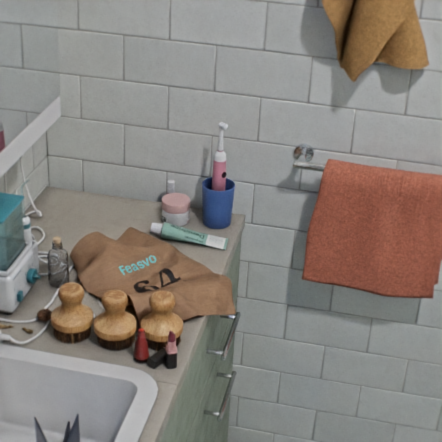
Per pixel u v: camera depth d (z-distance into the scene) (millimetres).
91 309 1609
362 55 1701
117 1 1869
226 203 1926
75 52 1946
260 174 1993
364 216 1887
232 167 1999
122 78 1952
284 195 2005
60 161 2088
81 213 1992
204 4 1832
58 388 1530
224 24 1844
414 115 1850
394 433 2268
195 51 1886
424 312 2074
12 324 1623
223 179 1918
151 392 1472
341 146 1919
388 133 1882
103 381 1508
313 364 2214
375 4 1633
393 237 1901
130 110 1985
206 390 1860
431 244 1890
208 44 1874
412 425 2241
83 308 1585
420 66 1735
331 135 1911
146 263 1797
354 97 1860
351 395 2236
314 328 2161
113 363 1540
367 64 1698
